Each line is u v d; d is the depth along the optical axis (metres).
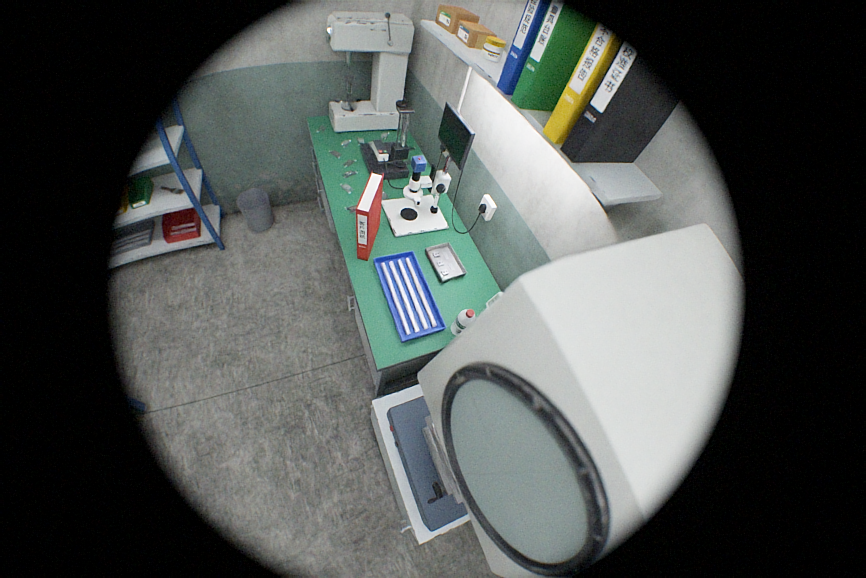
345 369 1.793
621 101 0.463
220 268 1.969
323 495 1.416
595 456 0.280
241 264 2.020
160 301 1.746
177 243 1.846
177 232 1.866
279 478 1.412
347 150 1.674
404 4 1.426
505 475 0.414
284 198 2.348
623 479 0.251
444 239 1.448
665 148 0.579
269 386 1.647
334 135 1.733
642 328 0.315
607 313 0.316
